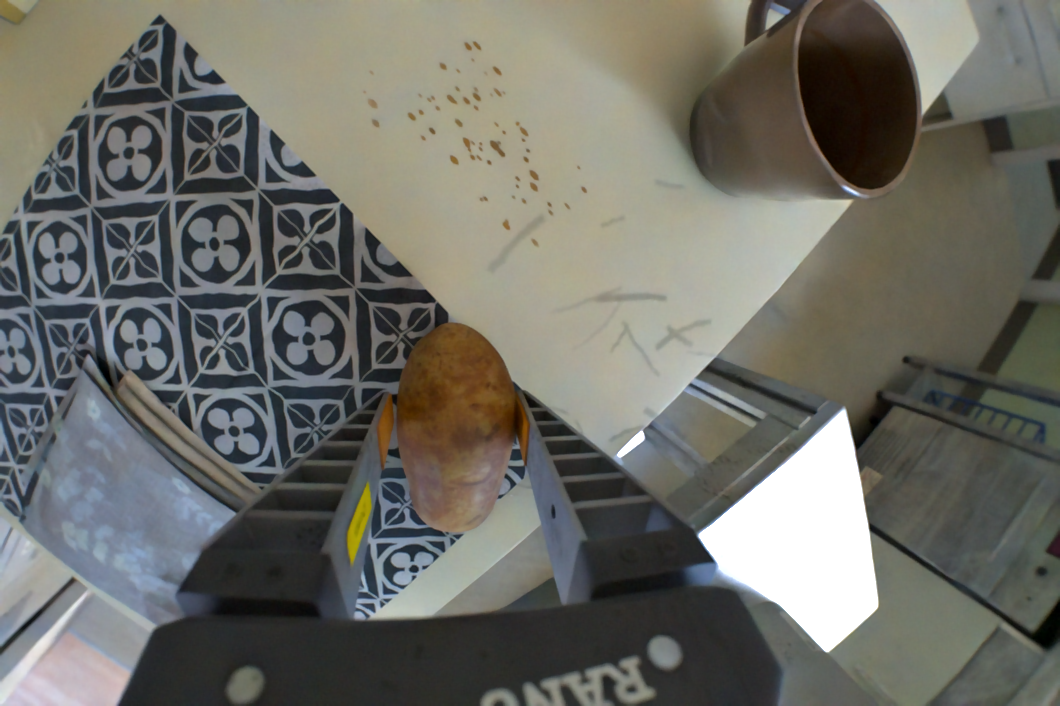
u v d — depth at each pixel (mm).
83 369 153
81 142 135
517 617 62
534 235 191
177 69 139
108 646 954
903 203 1108
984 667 573
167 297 163
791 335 1127
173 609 190
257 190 161
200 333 170
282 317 175
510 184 183
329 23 149
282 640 53
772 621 286
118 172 143
